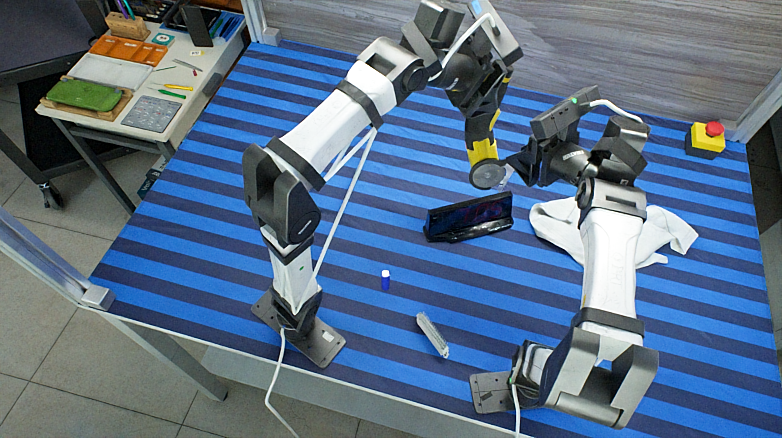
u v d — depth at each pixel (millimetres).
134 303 997
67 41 1793
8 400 1750
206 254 1062
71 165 2088
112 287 1015
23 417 1721
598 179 661
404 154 1230
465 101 789
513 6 1181
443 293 1027
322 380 1584
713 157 1235
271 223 657
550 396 555
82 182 2273
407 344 966
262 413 1747
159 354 1282
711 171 1226
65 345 1861
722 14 1068
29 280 2001
